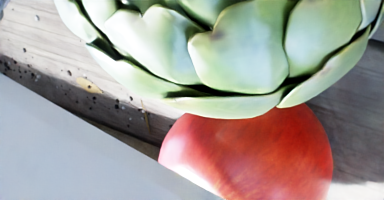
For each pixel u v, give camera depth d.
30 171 0.062
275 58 0.186
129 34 0.183
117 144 0.074
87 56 0.440
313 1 0.178
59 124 0.070
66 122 0.072
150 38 0.181
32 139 0.066
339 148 0.299
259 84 0.191
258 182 0.261
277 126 0.267
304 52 0.187
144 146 0.430
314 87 0.205
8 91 0.070
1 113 0.066
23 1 0.459
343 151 0.299
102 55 0.196
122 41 0.188
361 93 0.279
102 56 0.197
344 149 0.298
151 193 0.070
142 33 0.181
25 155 0.064
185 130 0.274
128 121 0.443
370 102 0.278
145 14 0.178
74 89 0.466
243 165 0.261
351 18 0.190
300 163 0.266
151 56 0.185
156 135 0.431
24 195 0.060
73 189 0.064
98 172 0.068
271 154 0.262
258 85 0.191
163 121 0.420
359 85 0.278
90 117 0.468
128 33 0.183
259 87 0.192
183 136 0.274
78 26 0.197
